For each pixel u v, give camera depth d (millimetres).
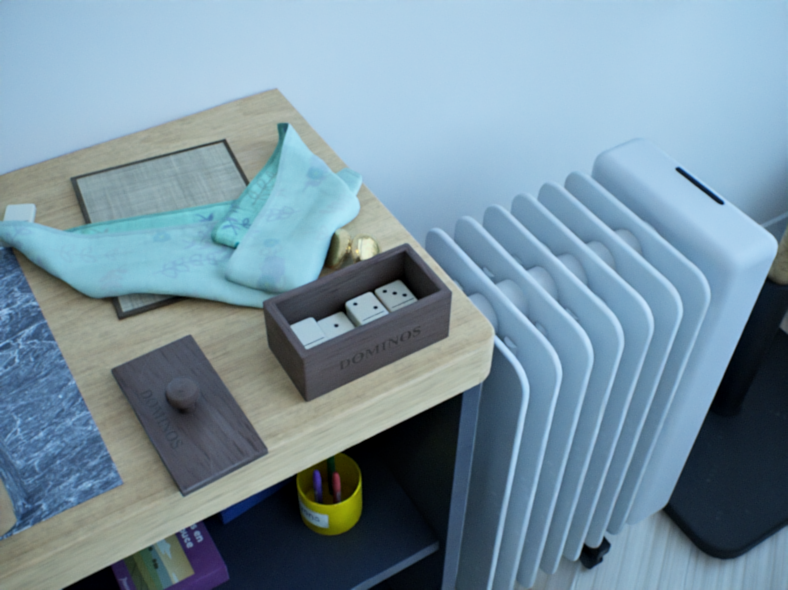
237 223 776
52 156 855
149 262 743
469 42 1045
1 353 690
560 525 1201
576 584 1380
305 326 686
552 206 1078
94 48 809
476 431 1014
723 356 1106
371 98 1020
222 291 722
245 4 860
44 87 807
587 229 1035
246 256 735
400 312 659
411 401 696
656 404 1119
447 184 1185
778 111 1518
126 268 735
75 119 843
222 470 611
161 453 619
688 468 1482
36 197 814
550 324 946
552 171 1289
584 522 1227
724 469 1482
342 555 967
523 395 884
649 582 1384
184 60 864
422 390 695
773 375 1617
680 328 1022
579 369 930
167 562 926
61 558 589
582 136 1274
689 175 1053
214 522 991
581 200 1092
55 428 645
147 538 626
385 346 672
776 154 1610
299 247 738
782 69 1440
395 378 682
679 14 1215
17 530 590
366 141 1058
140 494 611
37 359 687
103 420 651
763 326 1392
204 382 661
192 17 840
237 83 912
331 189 810
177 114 898
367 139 1057
